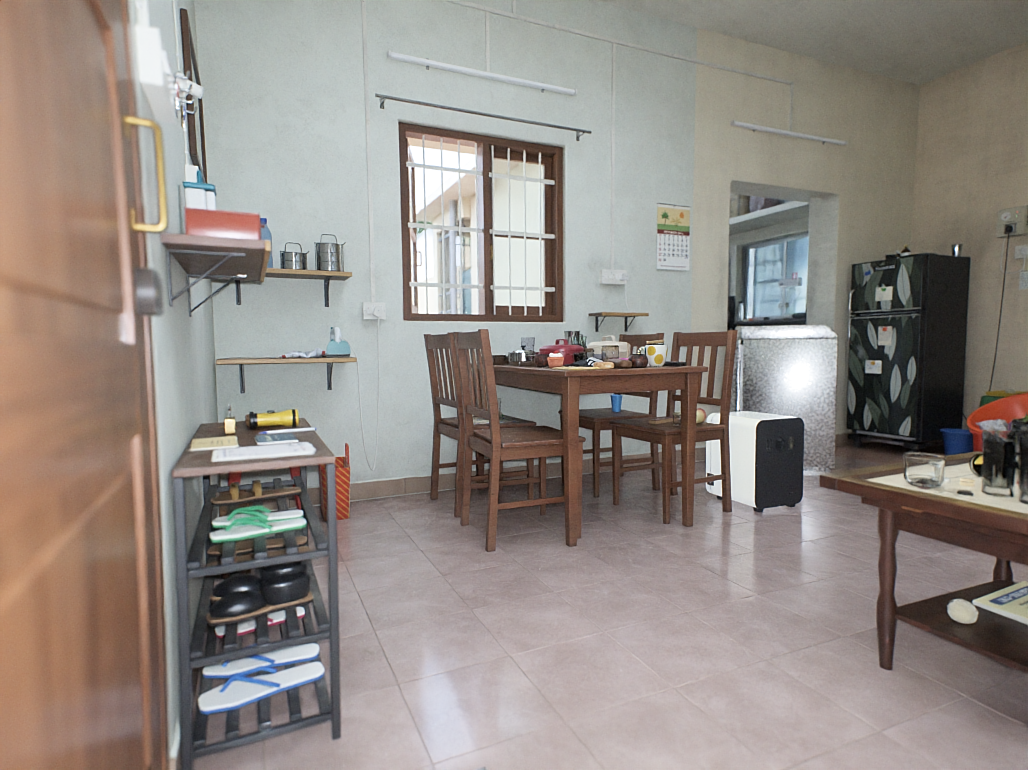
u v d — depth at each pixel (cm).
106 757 67.2
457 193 823.3
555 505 310.8
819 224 487.9
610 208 383.7
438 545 250.2
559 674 152.1
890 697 143.1
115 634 72.1
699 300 419.3
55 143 56.7
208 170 287.1
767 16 392.4
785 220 616.4
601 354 294.4
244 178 293.7
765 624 178.8
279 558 121.5
